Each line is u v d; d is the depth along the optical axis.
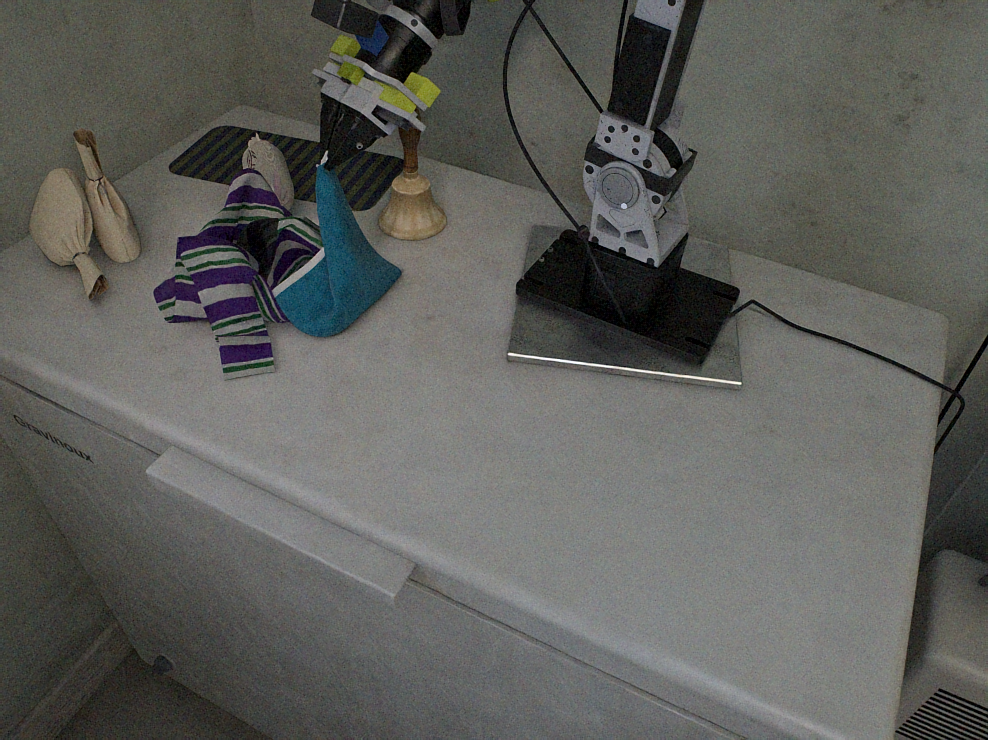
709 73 0.924
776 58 0.878
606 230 0.767
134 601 1.147
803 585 0.612
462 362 0.779
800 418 0.740
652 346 0.786
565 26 0.969
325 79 0.807
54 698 1.275
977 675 0.977
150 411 0.721
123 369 0.757
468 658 0.716
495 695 0.742
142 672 1.400
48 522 1.157
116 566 1.073
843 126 0.891
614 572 0.616
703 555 0.630
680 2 0.601
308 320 0.787
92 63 0.962
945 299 0.962
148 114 1.070
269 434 0.705
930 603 1.060
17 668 1.196
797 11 0.838
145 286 0.848
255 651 1.016
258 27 1.191
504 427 0.720
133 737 1.319
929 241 0.927
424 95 0.730
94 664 1.342
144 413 0.720
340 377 0.759
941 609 1.040
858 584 0.614
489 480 0.677
